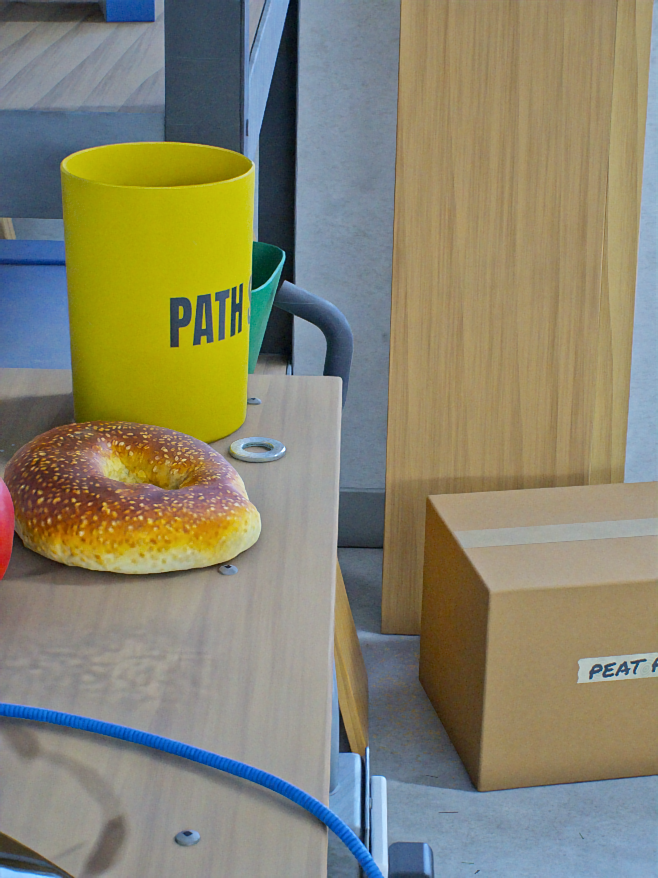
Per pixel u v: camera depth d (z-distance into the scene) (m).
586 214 2.452
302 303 1.585
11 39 1.132
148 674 0.662
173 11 0.931
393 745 2.318
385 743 2.322
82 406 0.858
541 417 2.511
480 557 2.212
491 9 2.398
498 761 2.213
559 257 2.465
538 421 2.512
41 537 0.733
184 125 0.951
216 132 0.952
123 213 0.808
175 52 0.938
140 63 1.075
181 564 0.731
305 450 0.853
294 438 0.865
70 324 0.854
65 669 0.664
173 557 0.728
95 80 1.029
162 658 0.673
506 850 2.118
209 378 0.843
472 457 2.523
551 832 2.153
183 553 0.729
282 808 0.587
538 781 2.235
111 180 0.875
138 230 0.810
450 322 2.485
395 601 2.568
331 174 2.643
